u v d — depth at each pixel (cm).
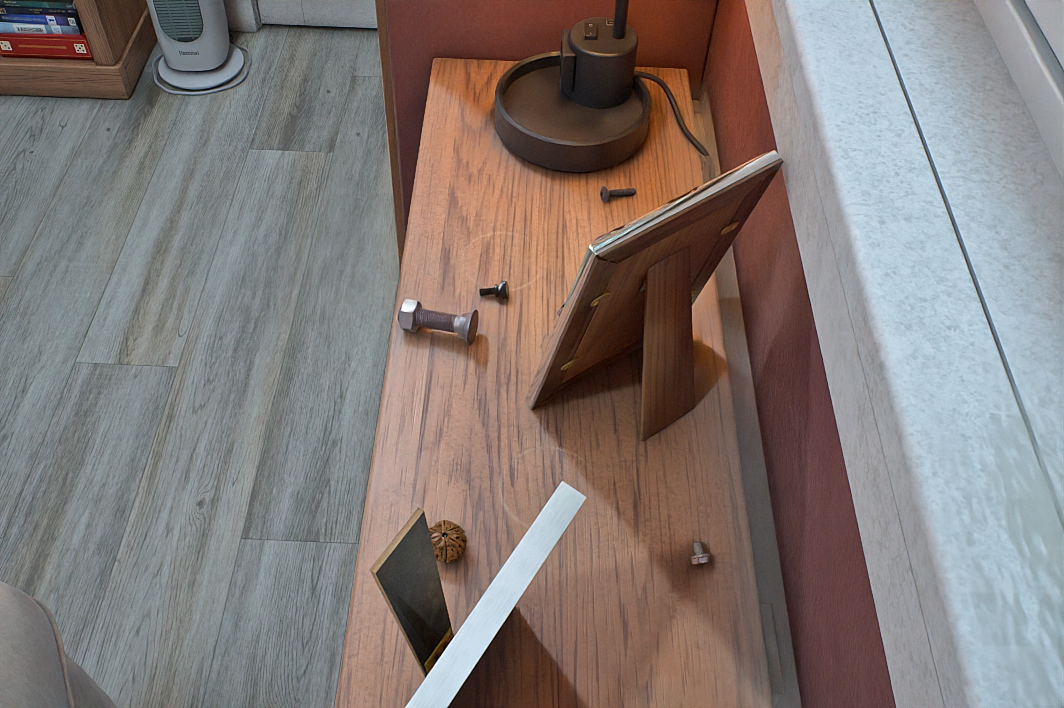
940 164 41.9
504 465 66.5
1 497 155.3
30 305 181.5
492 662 57.6
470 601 60.1
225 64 227.4
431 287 76.8
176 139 213.6
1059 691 27.1
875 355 35.6
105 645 140.5
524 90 90.1
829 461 54.3
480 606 42.7
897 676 38.7
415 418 68.7
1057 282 37.5
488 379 71.2
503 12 93.5
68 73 216.5
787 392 63.3
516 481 65.7
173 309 182.0
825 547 54.3
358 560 61.7
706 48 95.9
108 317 180.2
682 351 65.5
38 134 213.3
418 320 72.5
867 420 43.4
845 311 46.9
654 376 65.0
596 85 86.8
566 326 59.0
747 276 75.9
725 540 63.4
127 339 177.1
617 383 71.3
